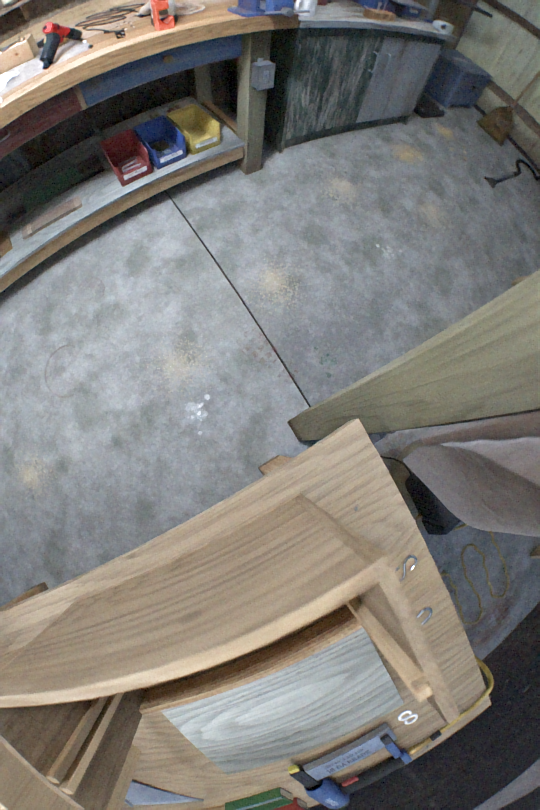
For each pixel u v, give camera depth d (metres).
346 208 1.411
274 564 0.240
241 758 0.334
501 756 0.821
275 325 1.310
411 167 1.480
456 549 1.162
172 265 1.352
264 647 0.390
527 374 0.185
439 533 0.909
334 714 0.353
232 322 1.311
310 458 0.446
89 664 0.177
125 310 1.320
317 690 0.363
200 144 1.165
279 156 1.465
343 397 0.586
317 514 0.306
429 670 0.147
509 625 1.075
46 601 0.406
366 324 1.315
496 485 0.241
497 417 0.241
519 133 1.475
